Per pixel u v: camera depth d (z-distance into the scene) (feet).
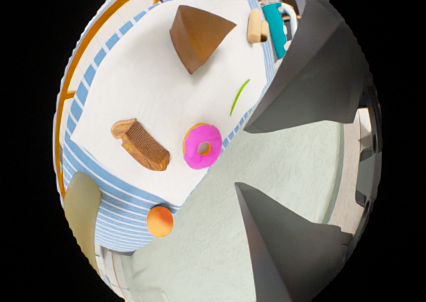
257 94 0.979
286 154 0.892
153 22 0.208
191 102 0.543
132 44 0.203
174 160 0.600
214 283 0.442
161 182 0.577
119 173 0.350
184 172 0.690
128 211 0.427
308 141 0.786
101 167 0.258
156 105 0.415
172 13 0.234
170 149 0.556
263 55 0.826
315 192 0.518
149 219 0.450
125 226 0.411
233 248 0.647
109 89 0.212
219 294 0.331
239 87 0.761
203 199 1.149
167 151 0.536
